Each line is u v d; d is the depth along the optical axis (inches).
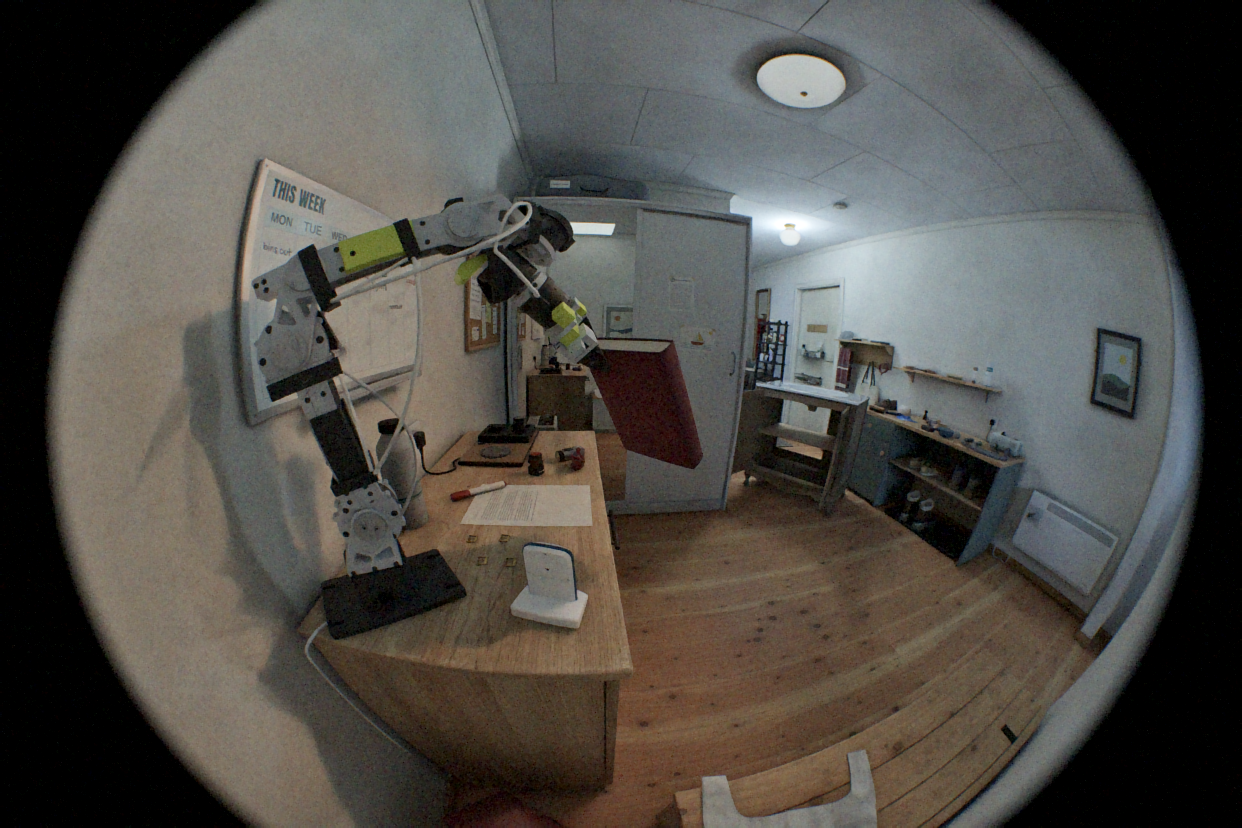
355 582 12.36
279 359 8.97
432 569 17.42
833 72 24.39
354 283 18.03
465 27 17.09
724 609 53.25
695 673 39.84
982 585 44.16
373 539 12.89
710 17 20.07
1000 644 27.21
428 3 8.97
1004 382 54.86
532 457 32.12
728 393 81.22
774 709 31.79
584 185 64.26
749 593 57.01
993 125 17.13
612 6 19.14
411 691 12.63
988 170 29.98
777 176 69.86
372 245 10.40
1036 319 41.77
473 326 47.49
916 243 78.28
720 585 59.78
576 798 19.85
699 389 80.05
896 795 7.25
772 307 179.54
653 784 22.19
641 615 52.29
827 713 29.04
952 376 70.50
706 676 39.15
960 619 37.86
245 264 8.26
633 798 20.20
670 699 35.40
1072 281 27.42
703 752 26.50
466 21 16.35
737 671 39.55
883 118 32.50
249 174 6.31
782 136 49.98
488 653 12.63
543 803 18.60
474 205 12.46
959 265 63.75
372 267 11.45
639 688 37.40
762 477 98.52
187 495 5.96
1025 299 43.96
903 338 92.30
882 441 84.75
